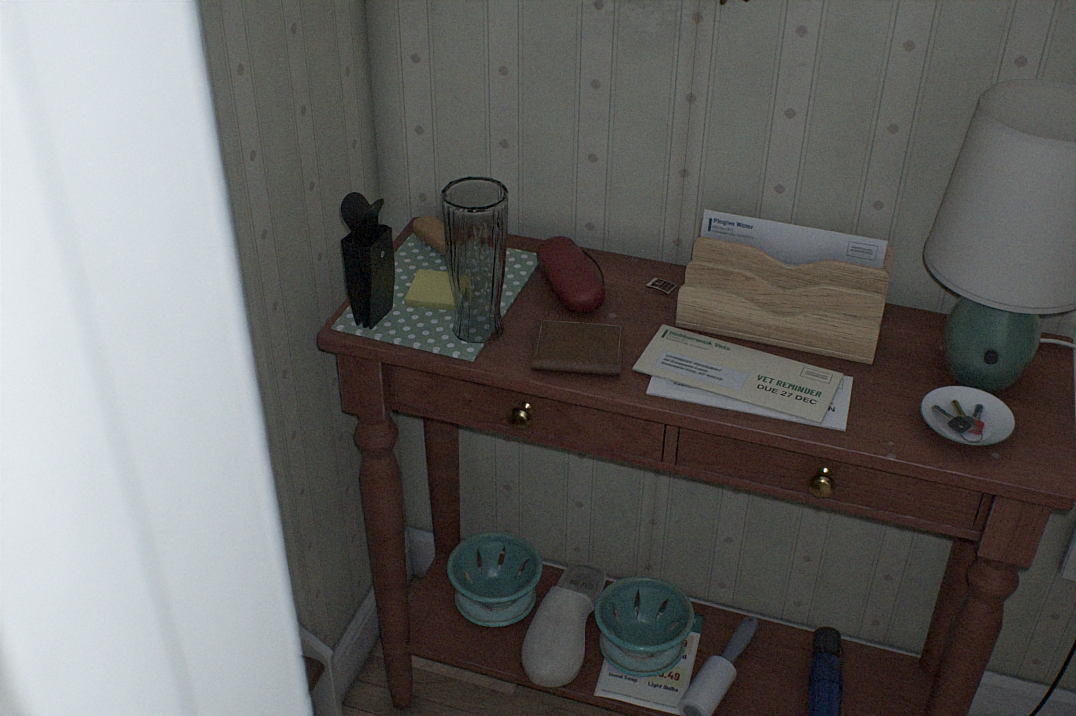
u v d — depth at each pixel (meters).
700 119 1.601
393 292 1.605
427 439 1.988
